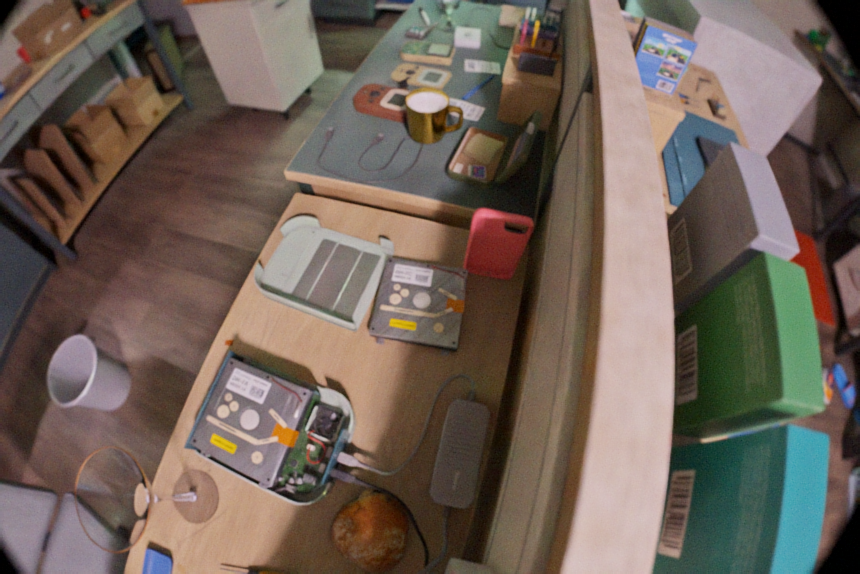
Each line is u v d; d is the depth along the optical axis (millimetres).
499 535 313
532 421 338
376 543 372
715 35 895
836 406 1106
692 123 823
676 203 681
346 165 715
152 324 1368
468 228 739
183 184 1742
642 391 211
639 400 208
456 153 699
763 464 145
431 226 653
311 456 465
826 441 130
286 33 1552
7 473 1000
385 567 375
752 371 177
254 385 469
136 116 1744
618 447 195
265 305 583
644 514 175
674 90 595
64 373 1082
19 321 1325
